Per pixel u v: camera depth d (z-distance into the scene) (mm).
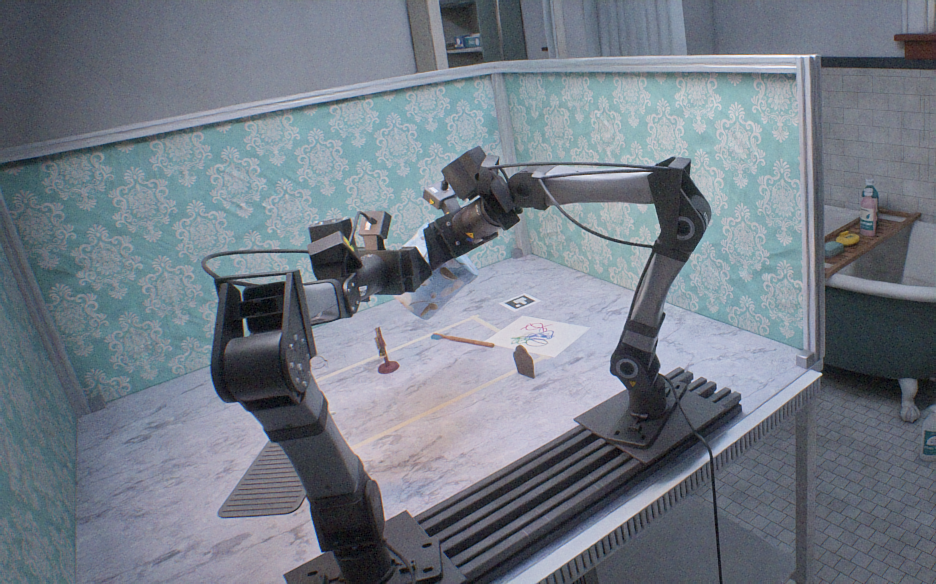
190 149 1358
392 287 995
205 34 1741
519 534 853
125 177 1268
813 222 1215
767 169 1296
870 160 2949
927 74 2644
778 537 1899
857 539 1855
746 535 1637
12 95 1423
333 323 1656
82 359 1247
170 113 1707
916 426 2353
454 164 994
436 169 1822
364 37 2101
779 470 2200
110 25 1559
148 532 903
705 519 1707
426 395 1291
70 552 832
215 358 564
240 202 1456
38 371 1056
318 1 1968
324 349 1512
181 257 1375
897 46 2710
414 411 1235
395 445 1128
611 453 1029
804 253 1250
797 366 1302
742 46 3280
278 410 603
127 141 1261
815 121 1172
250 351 573
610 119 1601
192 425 1200
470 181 1000
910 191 2851
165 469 1060
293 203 1550
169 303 1367
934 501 1967
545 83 1757
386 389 1320
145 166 1294
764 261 1370
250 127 1447
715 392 1238
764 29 3158
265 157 1483
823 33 2940
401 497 990
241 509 952
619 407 1133
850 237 2553
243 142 1441
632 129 1553
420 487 1014
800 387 1234
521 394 1278
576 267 1900
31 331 1110
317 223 895
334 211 1629
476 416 1210
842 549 1824
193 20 1711
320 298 726
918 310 2205
